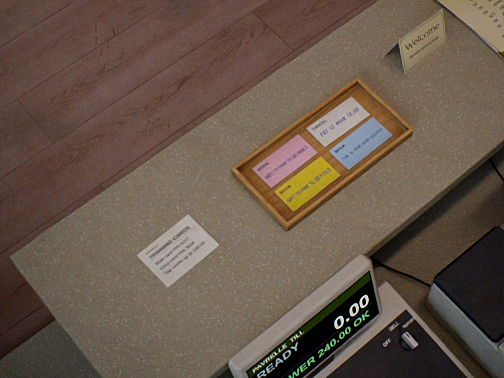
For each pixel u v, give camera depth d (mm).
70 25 3102
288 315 1369
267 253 1472
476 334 1511
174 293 1438
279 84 1638
